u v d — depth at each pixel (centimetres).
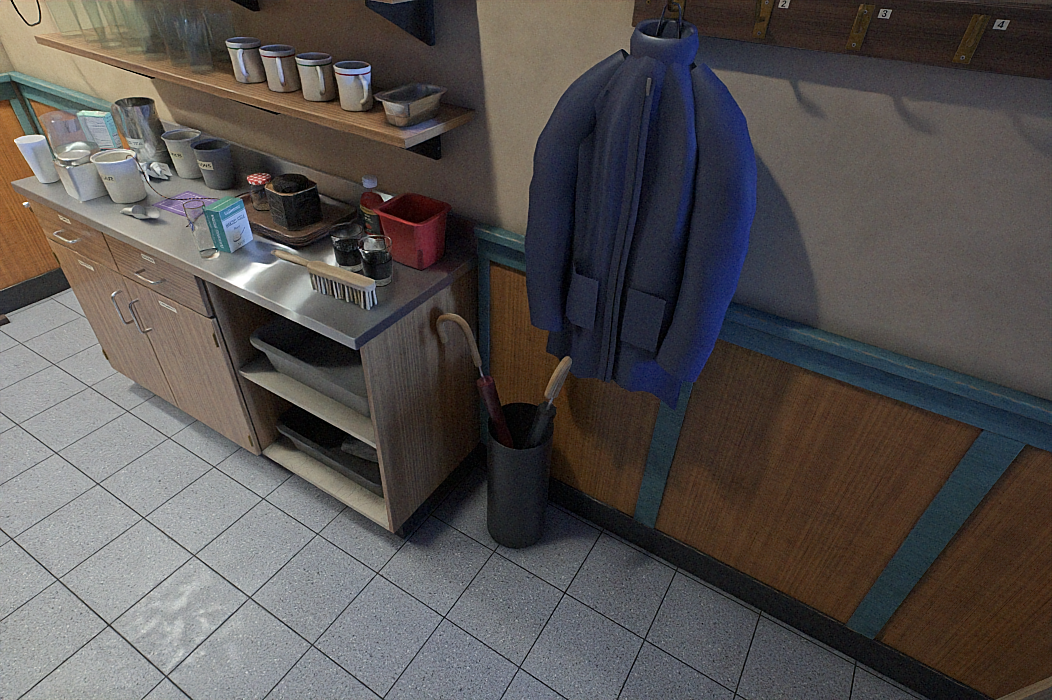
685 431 167.3
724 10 108.9
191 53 173.8
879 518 148.6
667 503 186.1
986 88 98.6
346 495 201.5
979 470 128.7
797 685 170.1
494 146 154.3
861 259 121.3
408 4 136.7
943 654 159.5
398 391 166.1
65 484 216.6
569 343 160.9
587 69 131.3
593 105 122.2
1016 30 90.9
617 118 118.3
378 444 167.8
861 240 119.5
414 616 181.7
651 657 174.5
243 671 168.2
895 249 117.2
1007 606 142.6
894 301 122.1
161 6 185.8
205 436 236.5
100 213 186.7
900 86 104.1
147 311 201.0
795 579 173.7
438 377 182.1
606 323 146.6
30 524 203.4
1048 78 91.7
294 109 147.4
